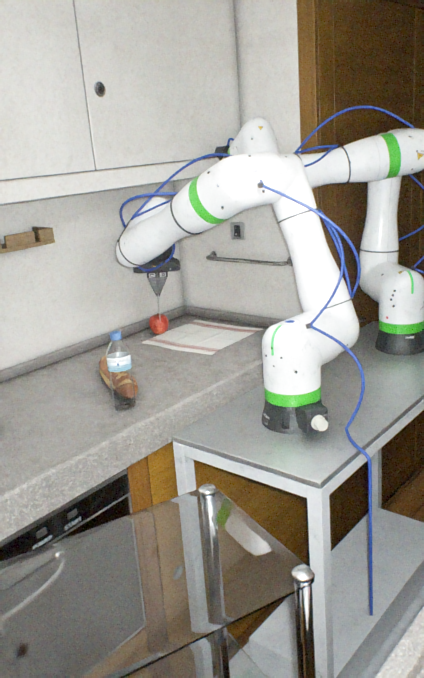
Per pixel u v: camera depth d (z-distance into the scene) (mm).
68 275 2091
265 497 2047
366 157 1774
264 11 1981
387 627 1891
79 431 1574
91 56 1645
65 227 2057
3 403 1780
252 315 2333
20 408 1738
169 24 1835
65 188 1632
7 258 1913
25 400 1790
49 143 1583
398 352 1955
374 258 2067
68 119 1616
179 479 1561
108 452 1468
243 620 2044
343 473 1368
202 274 2443
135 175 1807
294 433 1497
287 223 1591
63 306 2093
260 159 1484
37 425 1625
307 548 2312
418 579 2049
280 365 1464
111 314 2257
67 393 1817
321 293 1578
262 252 2238
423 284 1921
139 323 2348
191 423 1684
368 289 2052
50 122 1578
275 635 1796
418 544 2135
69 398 1781
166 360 2027
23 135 1526
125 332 2299
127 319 2319
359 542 2163
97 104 1679
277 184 1508
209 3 1948
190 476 1557
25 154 1537
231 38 2046
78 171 1661
